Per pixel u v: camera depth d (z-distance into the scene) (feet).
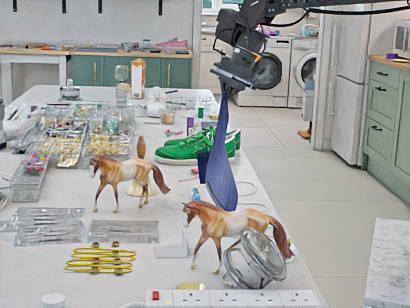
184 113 9.843
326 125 18.666
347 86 17.061
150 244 4.656
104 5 17.396
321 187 15.105
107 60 16.067
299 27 27.088
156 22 17.607
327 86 18.394
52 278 4.048
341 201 14.108
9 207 5.329
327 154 18.356
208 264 4.347
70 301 3.758
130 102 10.648
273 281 4.124
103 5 17.394
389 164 14.738
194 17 17.608
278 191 14.666
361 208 13.682
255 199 5.783
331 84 18.036
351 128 16.651
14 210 5.262
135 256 4.434
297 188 14.953
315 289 4.032
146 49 17.301
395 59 14.712
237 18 4.768
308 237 11.902
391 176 15.007
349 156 16.781
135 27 17.596
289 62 25.390
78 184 6.033
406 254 4.444
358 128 16.543
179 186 6.089
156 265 4.300
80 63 16.034
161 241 4.720
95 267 4.183
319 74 18.294
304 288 4.041
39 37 17.465
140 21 17.568
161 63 16.186
